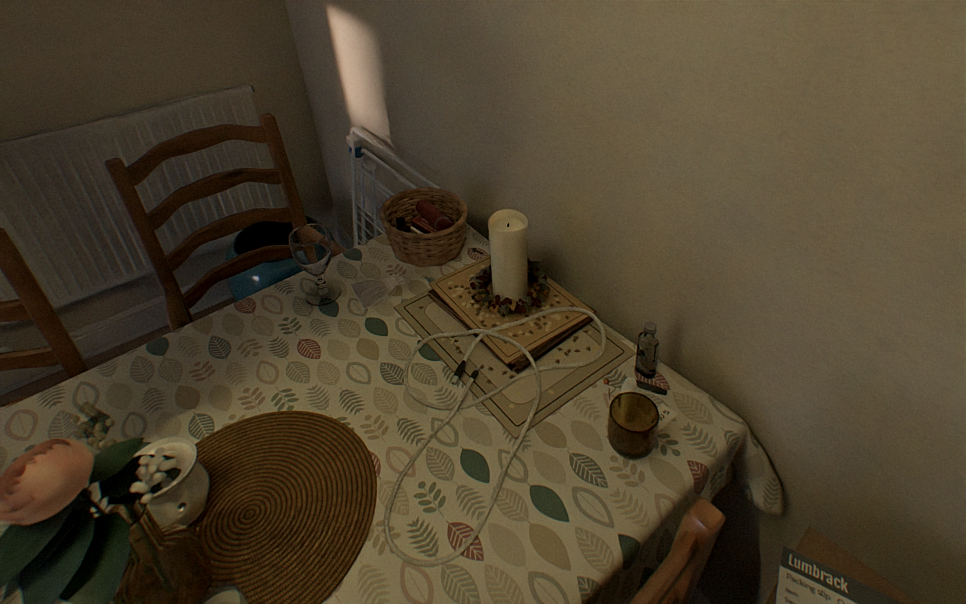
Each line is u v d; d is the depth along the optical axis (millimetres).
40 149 1895
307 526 926
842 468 985
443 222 1435
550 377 1141
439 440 1044
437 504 950
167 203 1554
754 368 1053
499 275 1228
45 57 1879
